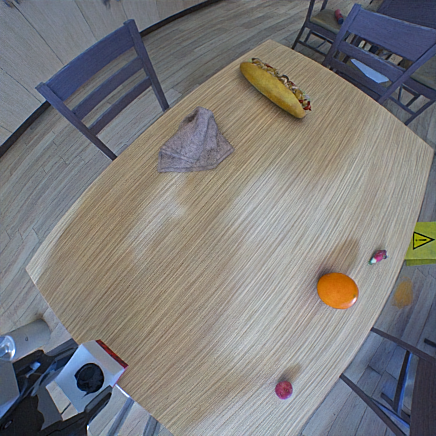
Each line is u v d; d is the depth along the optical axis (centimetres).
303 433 75.7
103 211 37.8
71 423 12.0
